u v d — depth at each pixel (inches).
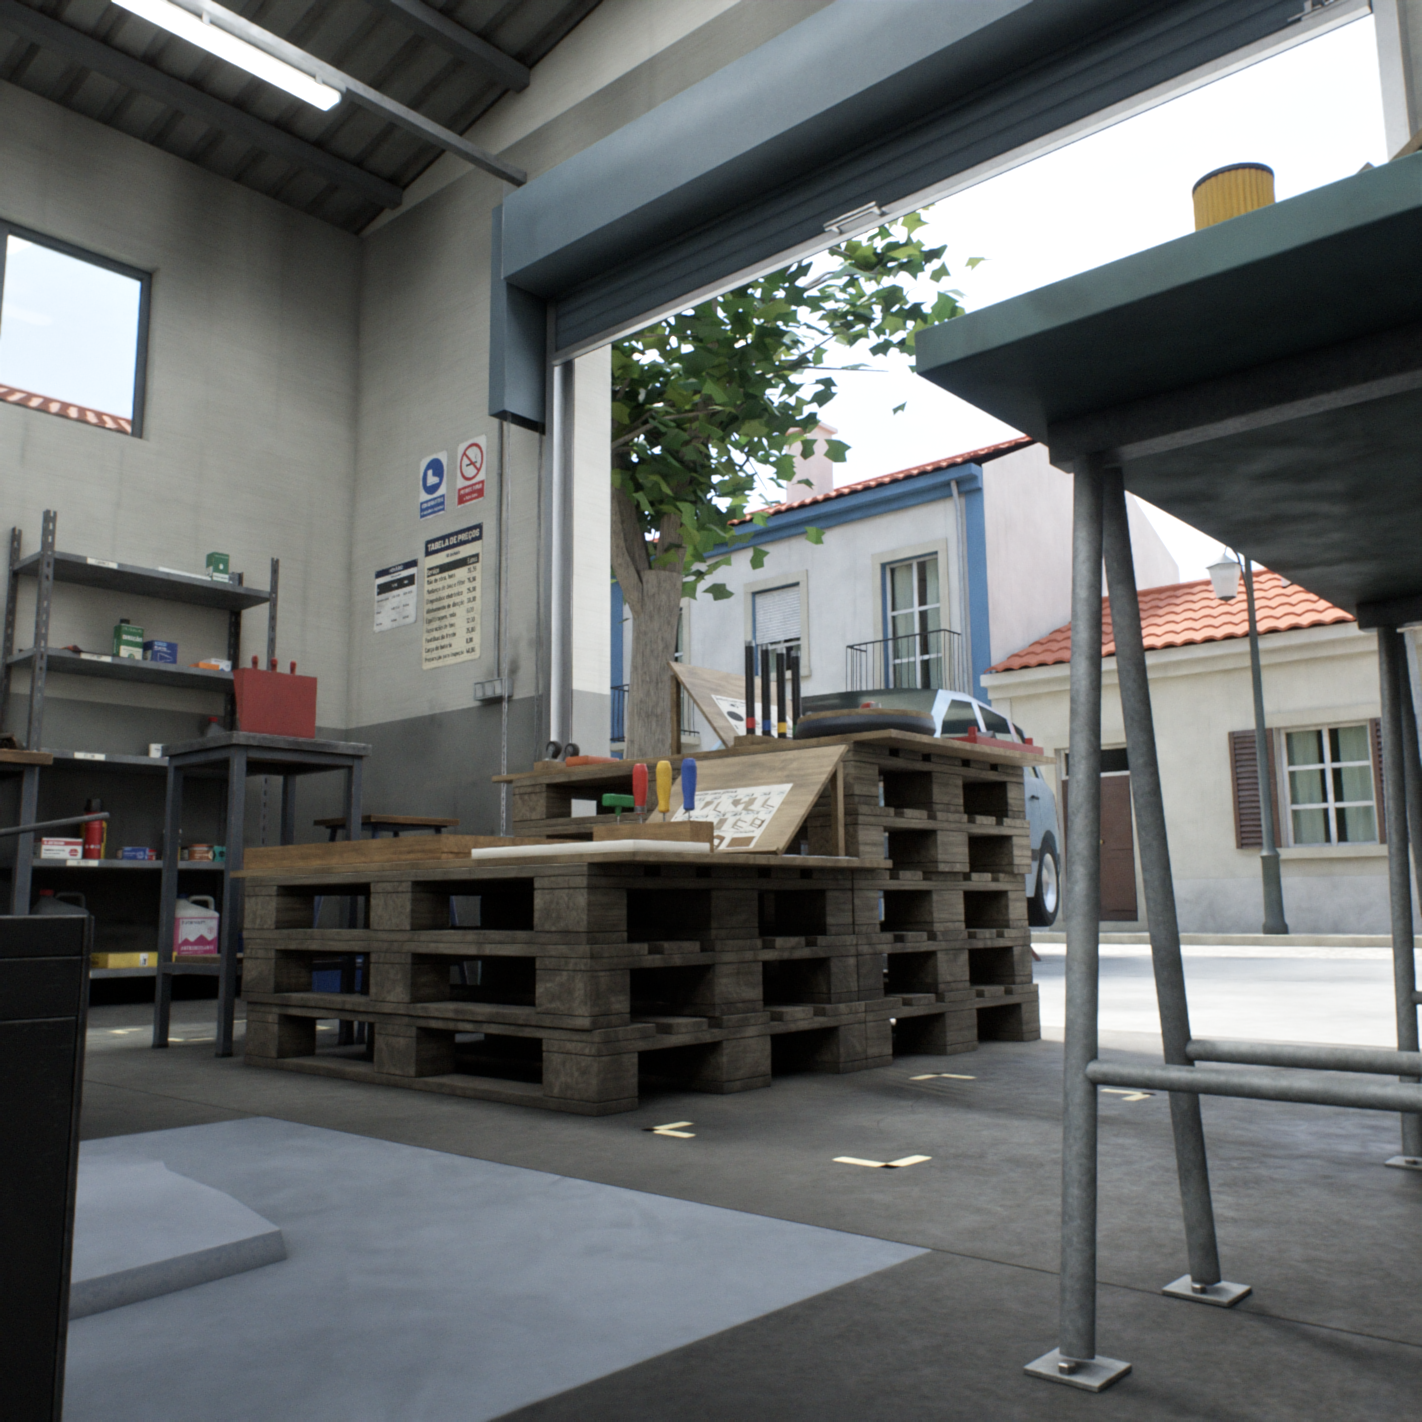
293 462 234.31
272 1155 72.76
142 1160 58.04
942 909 121.57
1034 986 131.43
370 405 242.69
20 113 204.03
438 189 234.90
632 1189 63.37
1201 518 58.72
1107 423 45.34
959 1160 69.53
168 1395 36.84
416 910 101.68
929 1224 55.70
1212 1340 40.64
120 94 214.23
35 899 192.98
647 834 99.85
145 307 219.49
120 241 214.16
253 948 116.64
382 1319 43.48
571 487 199.89
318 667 233.59
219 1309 44.74
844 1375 37.91
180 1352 40.42
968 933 125.42
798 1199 60.66
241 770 126.01
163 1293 46.50
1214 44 132.51
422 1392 36.89
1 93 202.14
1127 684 46.10
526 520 206.97
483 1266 49.81
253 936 117.02
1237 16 131.26
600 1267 49.52
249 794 220.76
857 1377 37.74
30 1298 27.72
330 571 237.67
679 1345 40.63
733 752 122.21
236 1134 79.70
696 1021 93.14
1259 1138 75.16
